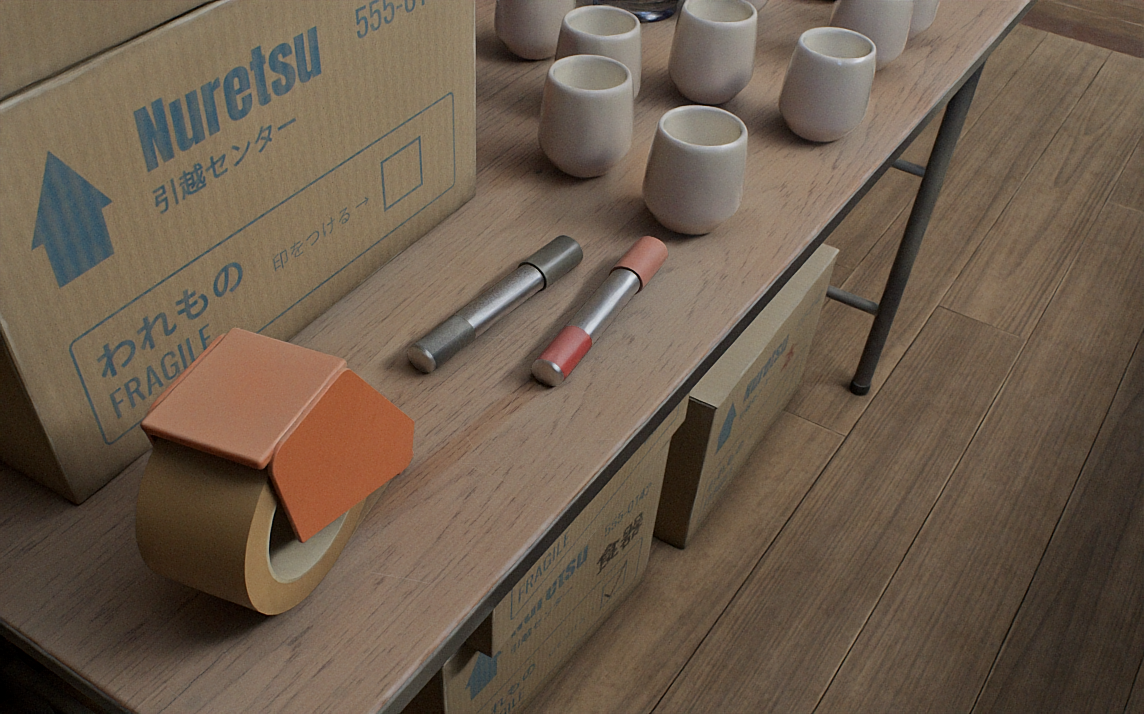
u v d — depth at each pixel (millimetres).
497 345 694
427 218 766
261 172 595
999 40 1085
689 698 1340
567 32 846
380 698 509
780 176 854
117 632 527
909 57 1017
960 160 2296
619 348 697
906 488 1610
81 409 552
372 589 554
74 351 531
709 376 1333
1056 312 1934
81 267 512
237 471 465
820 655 1394
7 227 465
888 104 948
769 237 793
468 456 624
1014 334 1884
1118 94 2557
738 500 1578
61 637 524
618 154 813
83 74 466
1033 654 1407
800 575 1486
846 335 1858
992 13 1101
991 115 2446
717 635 1409
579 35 839
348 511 559
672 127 771
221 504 464
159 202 539
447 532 583
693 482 1403
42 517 576
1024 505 1596
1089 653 1412
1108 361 1843
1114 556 1533
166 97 512
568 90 775
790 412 1716
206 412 466
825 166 868
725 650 1393
